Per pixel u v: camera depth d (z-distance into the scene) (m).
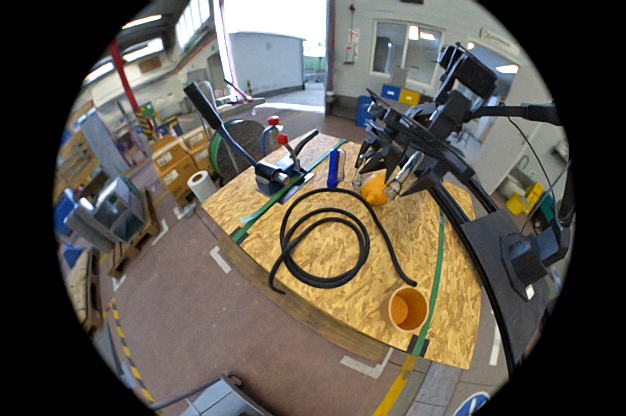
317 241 0.304
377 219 0.325
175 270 0.805
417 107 0.243
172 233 1.021
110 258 0.600
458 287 0.208
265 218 0.343
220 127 0.234
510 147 0.869
